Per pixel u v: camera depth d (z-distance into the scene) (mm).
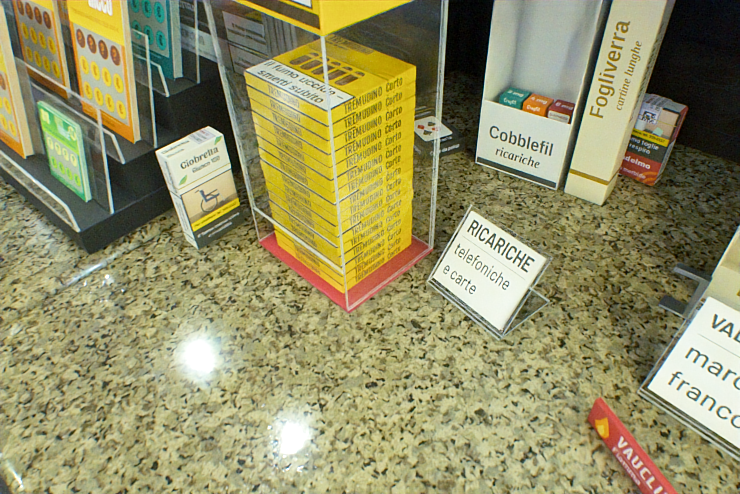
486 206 566
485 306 451
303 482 363
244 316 469
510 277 439
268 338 451
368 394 410
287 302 479
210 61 572
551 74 583
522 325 453
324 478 365
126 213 540
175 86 534
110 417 403
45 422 402
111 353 445
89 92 565
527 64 593
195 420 399
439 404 402
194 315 472
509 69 597
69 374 432
